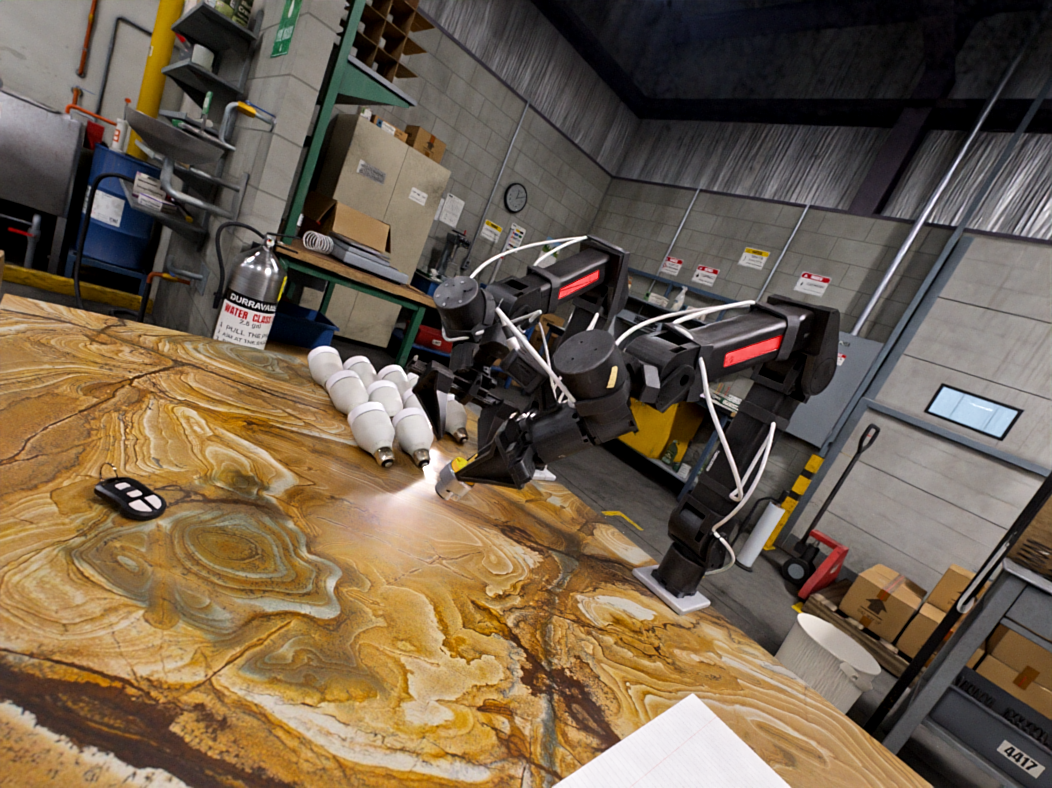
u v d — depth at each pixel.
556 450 0.512
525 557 0.659
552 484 0.979
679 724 0.479
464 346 0.654
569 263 0.791
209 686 0.323
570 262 0.794
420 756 0.339
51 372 0.595
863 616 2.887
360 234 2.495
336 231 2.408
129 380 0.656
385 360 4.554
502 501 0.799
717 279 5.031
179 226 2.260
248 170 1.925
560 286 0.746
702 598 0.749
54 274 2.962
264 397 0.788
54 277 2.770
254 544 0.465
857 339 3.965
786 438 4.375
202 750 0.287
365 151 3.894
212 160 1.805
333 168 3.973
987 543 3.312
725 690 0.565
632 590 0.699
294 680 0.352
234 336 1.785
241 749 0.296
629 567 0.767
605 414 0.480
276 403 0.786
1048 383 3.249
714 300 5.023
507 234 5.603
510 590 0.572
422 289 4.613
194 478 0.520
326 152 4.143
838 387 4.012
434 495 0.717
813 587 3.149
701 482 0.697
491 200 5.289
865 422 3.883
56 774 0.249
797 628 1.952
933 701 1.658
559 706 0.435
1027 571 1.744
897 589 2.985
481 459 0.516
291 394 0.847
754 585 3.103
